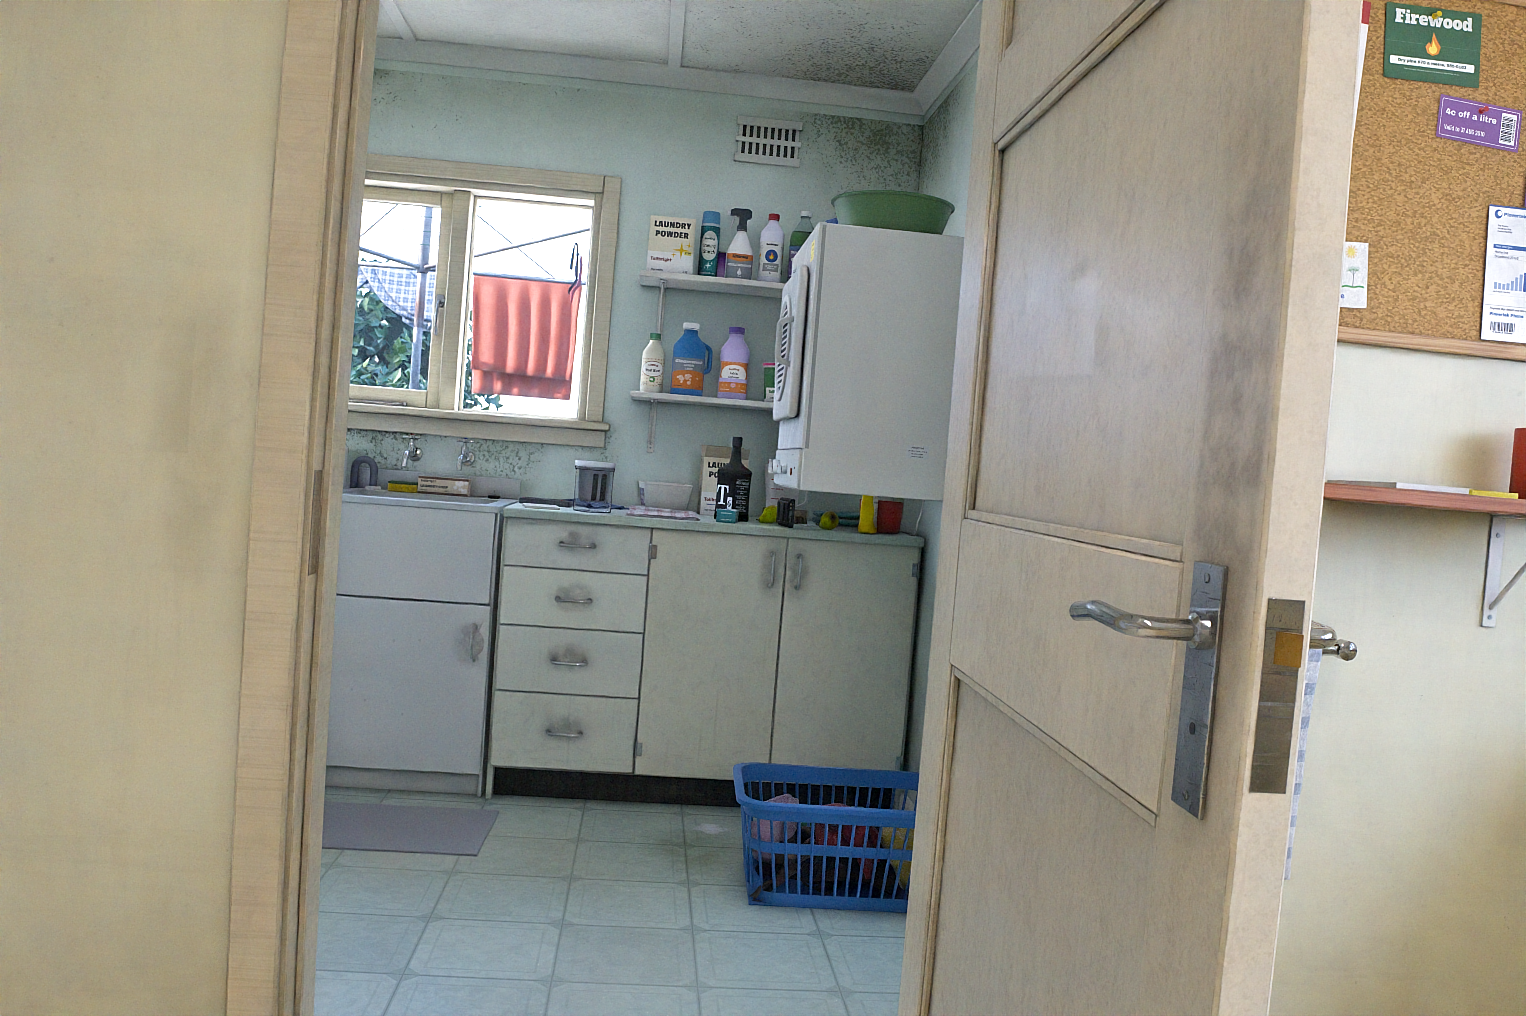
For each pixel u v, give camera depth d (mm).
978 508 1419
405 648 3549
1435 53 1599
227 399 1475
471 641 3523
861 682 3679
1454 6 1601
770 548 3633
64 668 1469
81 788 1477
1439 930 1669
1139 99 990
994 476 1359
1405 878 1660
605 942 2607
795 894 2905
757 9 3484
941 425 3025
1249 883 716
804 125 4157
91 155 1445
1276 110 726
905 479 3022
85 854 1481
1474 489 1644
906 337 3006
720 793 3721
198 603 1482
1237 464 747
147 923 1492
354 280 1612
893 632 3682
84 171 1445
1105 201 1057
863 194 3097
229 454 1478
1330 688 1635
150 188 1454
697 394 4027
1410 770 1653
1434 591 1645
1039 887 1094
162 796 1487
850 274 2985
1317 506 709
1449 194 1611
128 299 1457
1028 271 1283
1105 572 961
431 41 3963
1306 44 698
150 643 1478
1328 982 1655
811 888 2904
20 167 1437
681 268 3995
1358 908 1654
